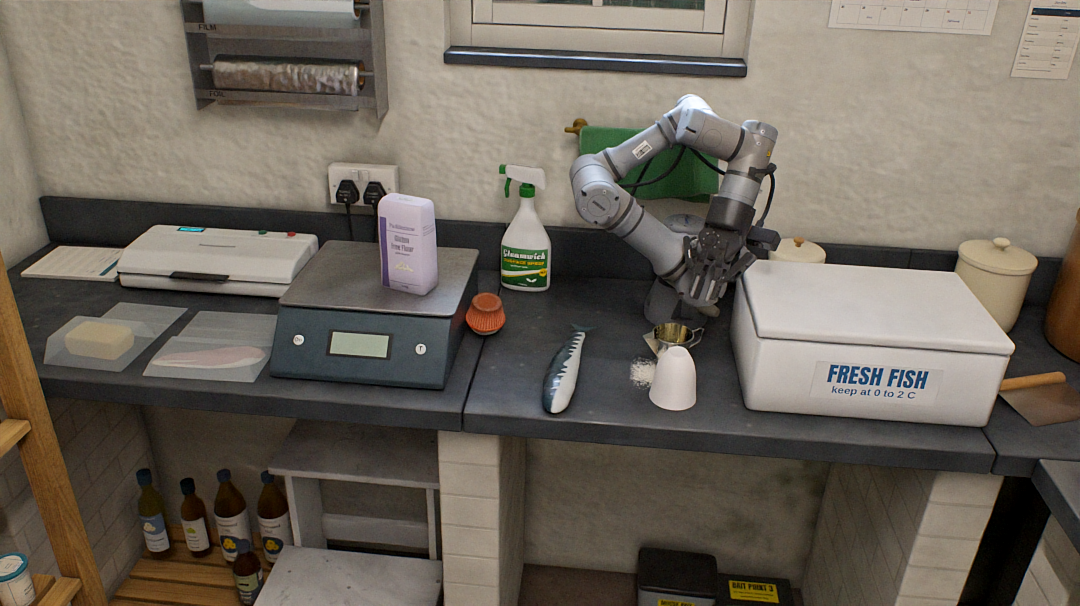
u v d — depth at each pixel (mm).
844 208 1710
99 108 1781
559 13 1650
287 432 2141
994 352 1282
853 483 1818
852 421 1359
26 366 1325
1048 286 1717
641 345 1563
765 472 2040
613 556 2220
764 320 1325
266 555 2126
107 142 1816
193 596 2057
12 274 1769
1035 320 1687
